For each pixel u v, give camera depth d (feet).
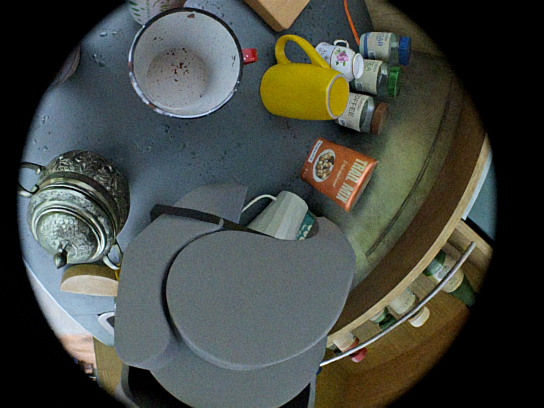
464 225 0.248
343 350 0.623
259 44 0.460
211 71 0.421
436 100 0.543
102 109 0.302
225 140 0.679
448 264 0.385
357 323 0.484
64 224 0.179
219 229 0.173
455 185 0.319
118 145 0.407
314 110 0.494
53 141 0.220
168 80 0.384
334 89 0.423
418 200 0.749
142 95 0.223
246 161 0.825
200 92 0.477
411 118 0.739
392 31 0.526
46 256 0.308
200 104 0.437
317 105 0.465
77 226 0.208
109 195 0.317
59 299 0.399
